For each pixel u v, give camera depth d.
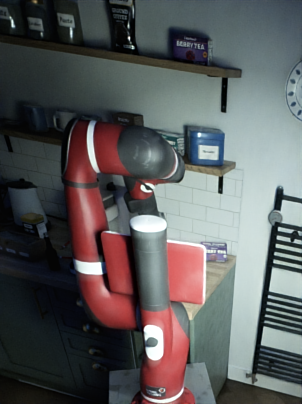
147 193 1.237
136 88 1.607
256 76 1.471
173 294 0.948
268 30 1.376
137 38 1.495
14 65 1.677
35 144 1.873
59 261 1.697
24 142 1.882
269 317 2.171
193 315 1.522
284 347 2.281
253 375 2.376
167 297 0.926
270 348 2.186
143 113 1.662
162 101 1.613
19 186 1.772
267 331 2.238
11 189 1.775
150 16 1.440
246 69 1.466
